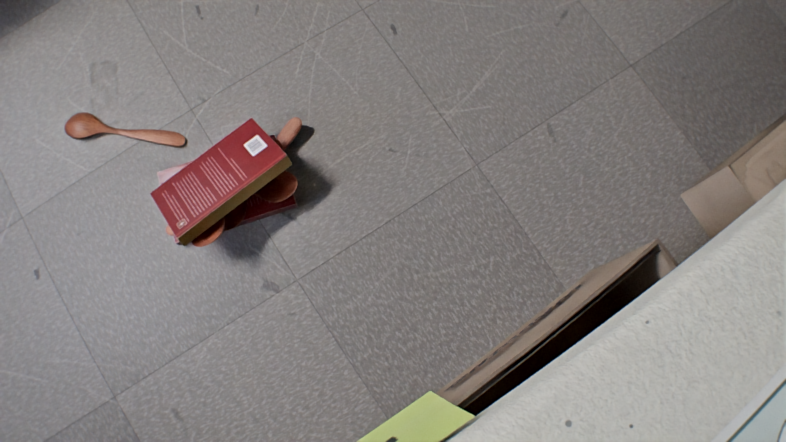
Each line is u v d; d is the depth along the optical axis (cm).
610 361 16.8
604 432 16.3
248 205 91.3
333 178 94.5
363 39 100.0
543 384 17.0
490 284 91.6
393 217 93.5
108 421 85.2
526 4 102.5
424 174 95.1
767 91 100.6
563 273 92.3
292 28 100.1
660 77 100.3
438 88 98.4
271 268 91.1
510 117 97.7
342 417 86.6
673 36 102.2
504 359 69.2
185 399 86.4
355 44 99.7
